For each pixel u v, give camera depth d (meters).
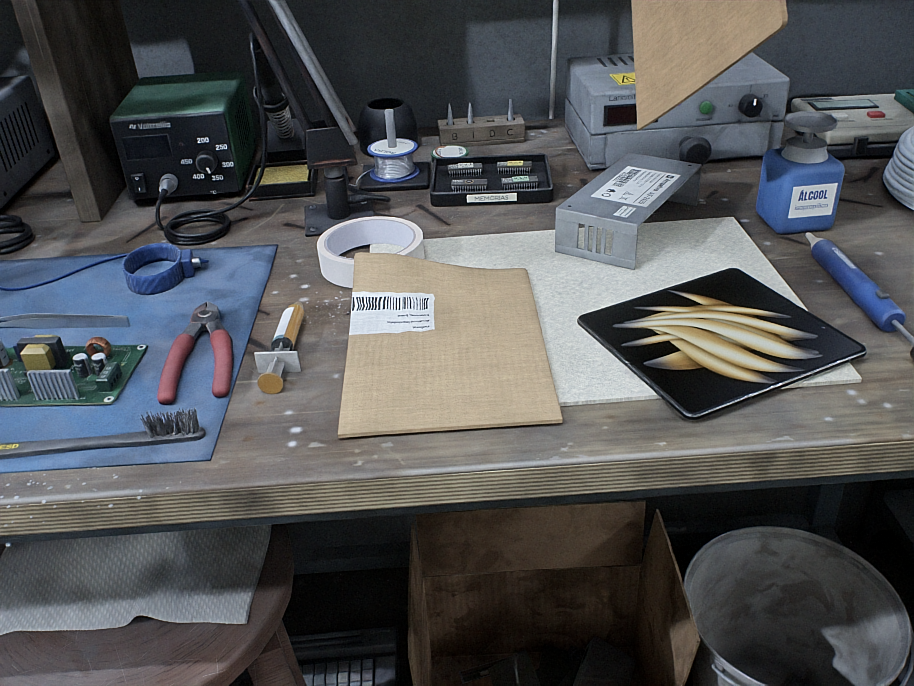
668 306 0.672
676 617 1.138
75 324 0.701
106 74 0.926
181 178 0.894
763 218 0.807
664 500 1.539
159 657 0.707
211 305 0.702
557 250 0.768
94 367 0.631
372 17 1.065
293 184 0.903
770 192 0.785
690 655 1.076
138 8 1.045
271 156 0.979
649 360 0.614
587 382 0.603
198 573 0.780
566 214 0.745
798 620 1.325
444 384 0.604
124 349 0.666
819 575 1.276
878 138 0.909
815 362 0.599
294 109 0.795
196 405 0.606
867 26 1.103
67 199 0.939
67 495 0.536
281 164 0.953
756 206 0.819
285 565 0.789
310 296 0.733
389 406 0.586
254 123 1.129
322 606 1.523
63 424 0.595
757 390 0.576
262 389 0.614
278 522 0.602
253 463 0.553
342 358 0.651
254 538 0.813
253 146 1.004
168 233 0.831
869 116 0.937
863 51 1.121
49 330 0.702
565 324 0.669
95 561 0.781
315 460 0.553
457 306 0.692
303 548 1.556
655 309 0.670
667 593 1.180
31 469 0.556
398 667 1.382
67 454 0.567
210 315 0.689
